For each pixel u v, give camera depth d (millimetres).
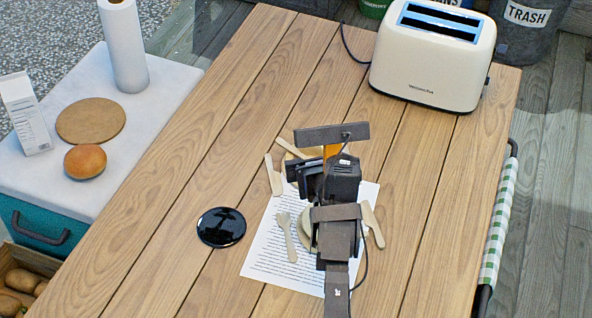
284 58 1619
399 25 1415
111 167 1584
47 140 1588
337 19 3184
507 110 1522
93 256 1200
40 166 1577
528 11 2753
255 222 1269
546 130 2710
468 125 1482
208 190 1319
